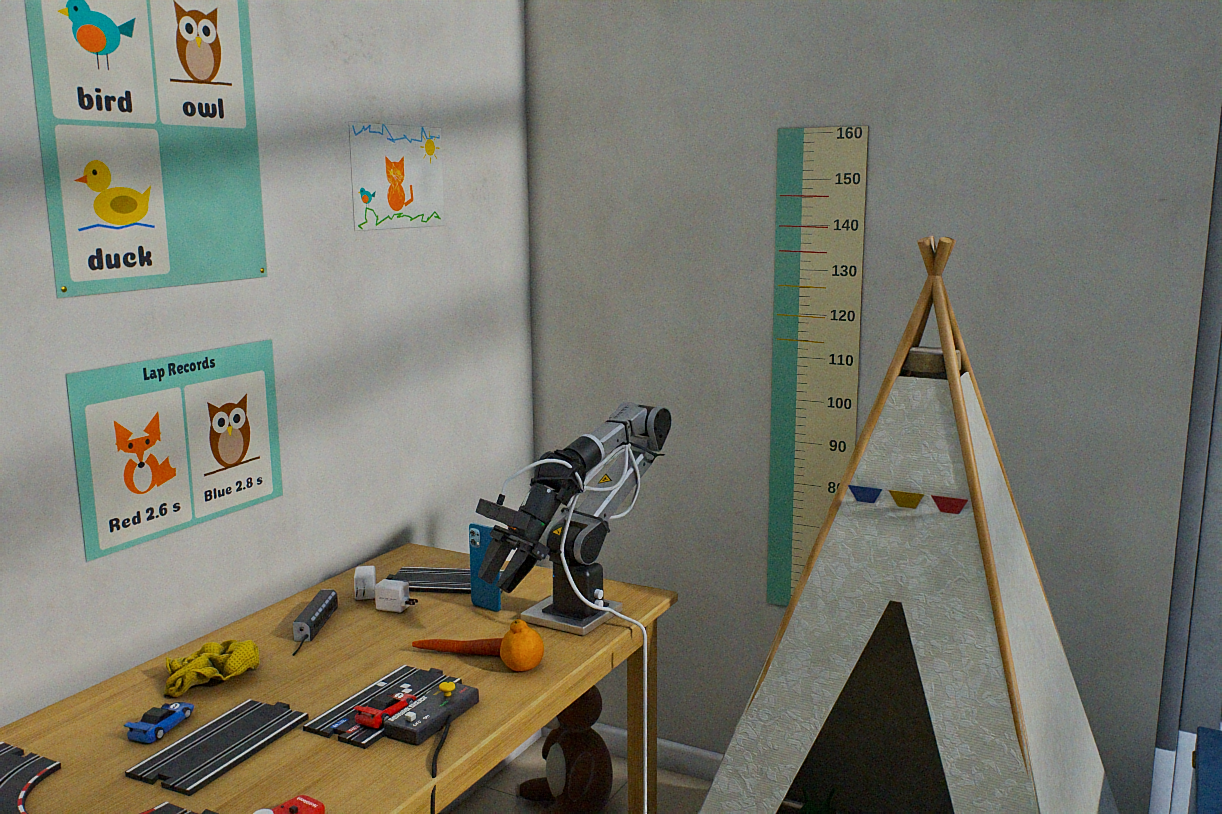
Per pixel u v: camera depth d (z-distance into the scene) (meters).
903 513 1.832
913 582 1.811
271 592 2.065
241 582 1.996
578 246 2.683
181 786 1.406
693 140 2.492
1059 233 2.165
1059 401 2.223
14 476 1.587
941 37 2.202
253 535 2.012
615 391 2.709
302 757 1.491
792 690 1.881
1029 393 2.248
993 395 2.282
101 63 1.650
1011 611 1.802
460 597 2.066
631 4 2.502
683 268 2.562
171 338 1.810
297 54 2.000
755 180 2.440
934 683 1.777
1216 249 2.095
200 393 1.872
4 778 1.428
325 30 2.057
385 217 2.254
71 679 1.701
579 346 2.734
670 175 2.534
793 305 2.447
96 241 1.670
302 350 2.080
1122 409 2.170
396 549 2.342
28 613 1.627
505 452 2.739
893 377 1.864
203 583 1.917
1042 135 2.147
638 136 2.554
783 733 1.879
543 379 2.803
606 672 1.933
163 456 1.815
